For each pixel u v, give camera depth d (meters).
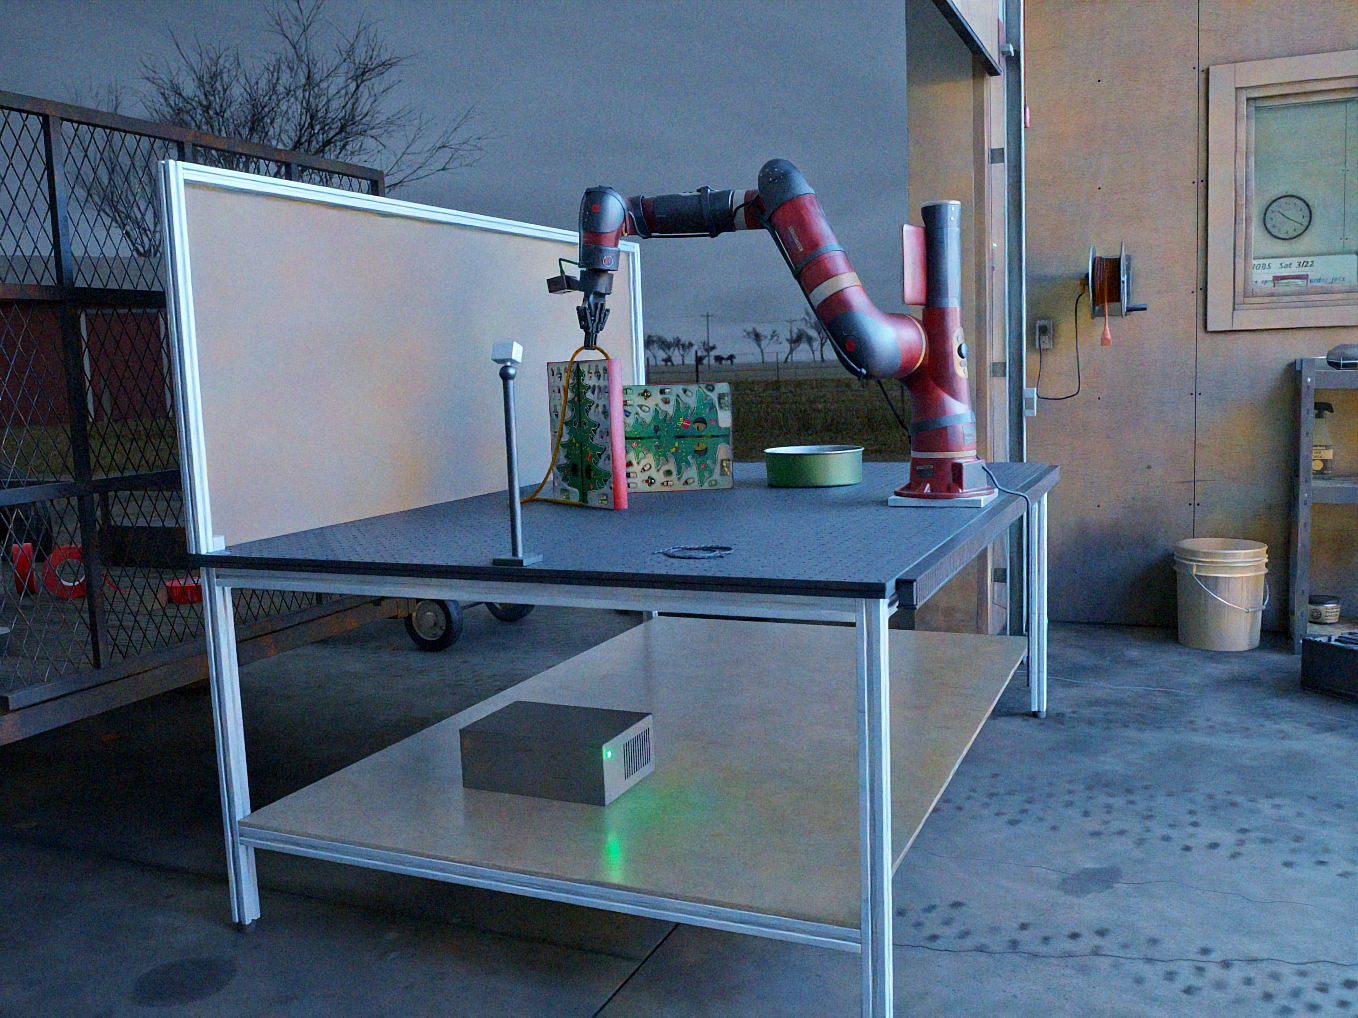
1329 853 2.405
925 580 1.714
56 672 2.500
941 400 2.441
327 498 2.495
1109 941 2.086
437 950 2.151
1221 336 4.225
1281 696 3.506
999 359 4.355
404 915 2.296
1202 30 4.122
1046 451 4.523
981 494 2.426
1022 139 3.780
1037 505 3.333
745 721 2.710
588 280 2.586
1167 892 2.265
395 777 2.415
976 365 3.883
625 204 2.583
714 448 2.930
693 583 1.744
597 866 1.944
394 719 3.631
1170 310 4.282
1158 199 4.251
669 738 2.606
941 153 3.840
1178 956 2.022
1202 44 4.128
